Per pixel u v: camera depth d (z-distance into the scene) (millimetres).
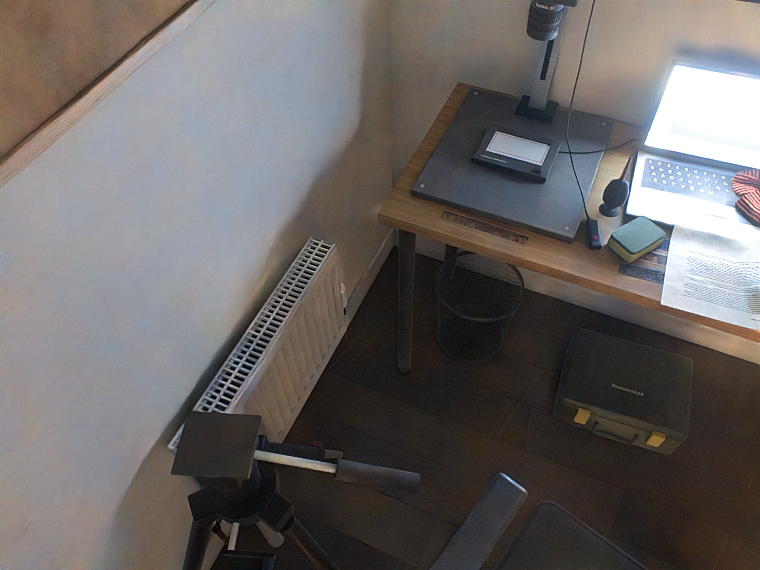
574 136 1407
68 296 818
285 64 1141
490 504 1003
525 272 2031
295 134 1267
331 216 1601
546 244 1236
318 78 1282
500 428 1789
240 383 1208
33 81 650
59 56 669
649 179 1320
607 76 1412
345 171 1590
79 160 761
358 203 1762
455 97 1536
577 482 1688
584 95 1472
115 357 953
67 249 789
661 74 1356
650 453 1732
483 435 1777
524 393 1855
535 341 1965
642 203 1278
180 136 926
